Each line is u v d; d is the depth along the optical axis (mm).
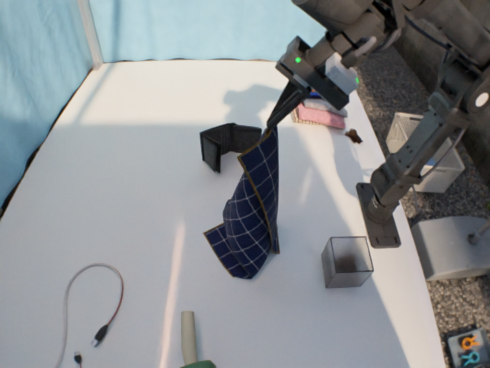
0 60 625
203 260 624
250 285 590
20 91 724
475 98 397
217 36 1113
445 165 1884
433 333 514
